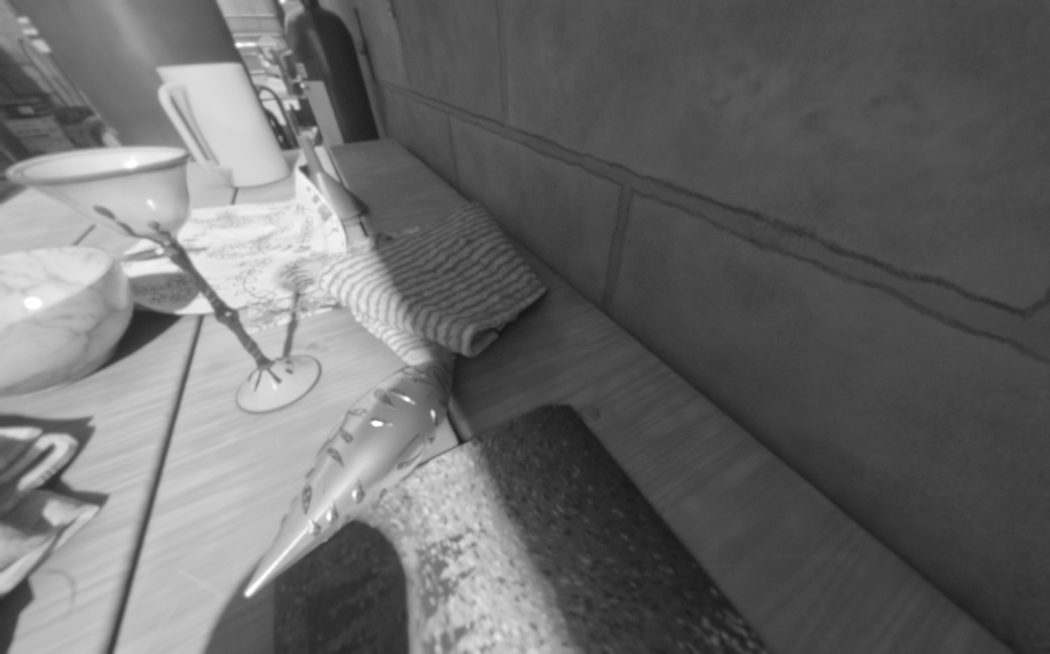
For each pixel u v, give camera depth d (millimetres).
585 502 167
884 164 131
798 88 146
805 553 152
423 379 184
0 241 407
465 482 175
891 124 126
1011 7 98
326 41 761
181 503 172
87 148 4277
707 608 136
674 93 194
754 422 222
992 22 101
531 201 380
